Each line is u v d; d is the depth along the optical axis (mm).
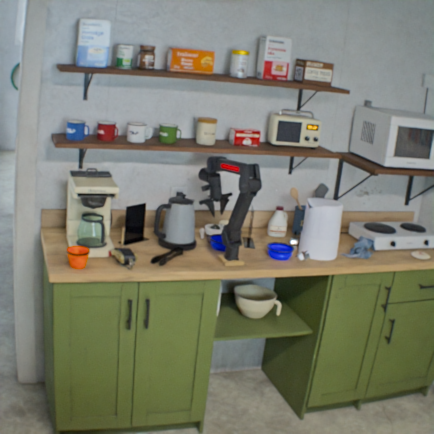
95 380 2635
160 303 2626
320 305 2963
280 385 3358
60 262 2529
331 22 3117
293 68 3125
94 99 2845
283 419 3115
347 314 2982
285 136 3060
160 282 2589
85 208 2722
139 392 2717
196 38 2916
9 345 3497
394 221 3604
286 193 3325
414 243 3195
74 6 2680
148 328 2634
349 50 3198
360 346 3078
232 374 3525
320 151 3100
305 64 2950
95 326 2559
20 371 3107
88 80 2802
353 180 3442
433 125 3048
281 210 3161
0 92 8356
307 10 3055
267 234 3208
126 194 3035
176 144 2844
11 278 4433
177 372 2759
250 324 3034
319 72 2982
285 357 3310
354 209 3502
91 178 2671
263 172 3243
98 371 2627
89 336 2563
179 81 2954
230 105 3075
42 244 2965
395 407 3286
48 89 2758
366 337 3073
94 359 2603
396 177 3537
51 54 2714
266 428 3022
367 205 3525
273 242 2936
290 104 3180
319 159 3331
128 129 2788
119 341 2608
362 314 3016
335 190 3402
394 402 3339
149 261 2663
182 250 2775
